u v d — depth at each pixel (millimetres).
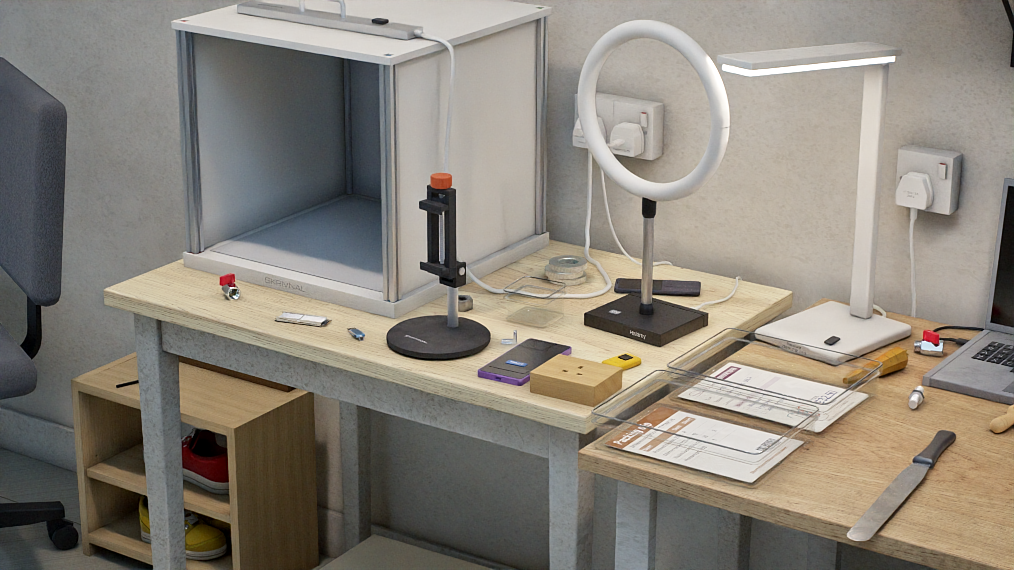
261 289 3235
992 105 3001
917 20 3031
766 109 3212
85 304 4218
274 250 3333
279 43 3091
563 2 3368
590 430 2786
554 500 2881
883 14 3058
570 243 3493
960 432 2724
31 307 3868
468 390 2872
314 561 3959
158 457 3319
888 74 3080
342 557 3656
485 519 3770
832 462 2634
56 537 4010
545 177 3398
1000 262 3010
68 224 4181
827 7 3106
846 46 2911
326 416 3924
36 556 4005
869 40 3082
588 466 2661
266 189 3446
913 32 3039
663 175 3351
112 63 3985
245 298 3197
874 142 2978
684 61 3270
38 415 4398
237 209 3395
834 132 3157
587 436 2845
